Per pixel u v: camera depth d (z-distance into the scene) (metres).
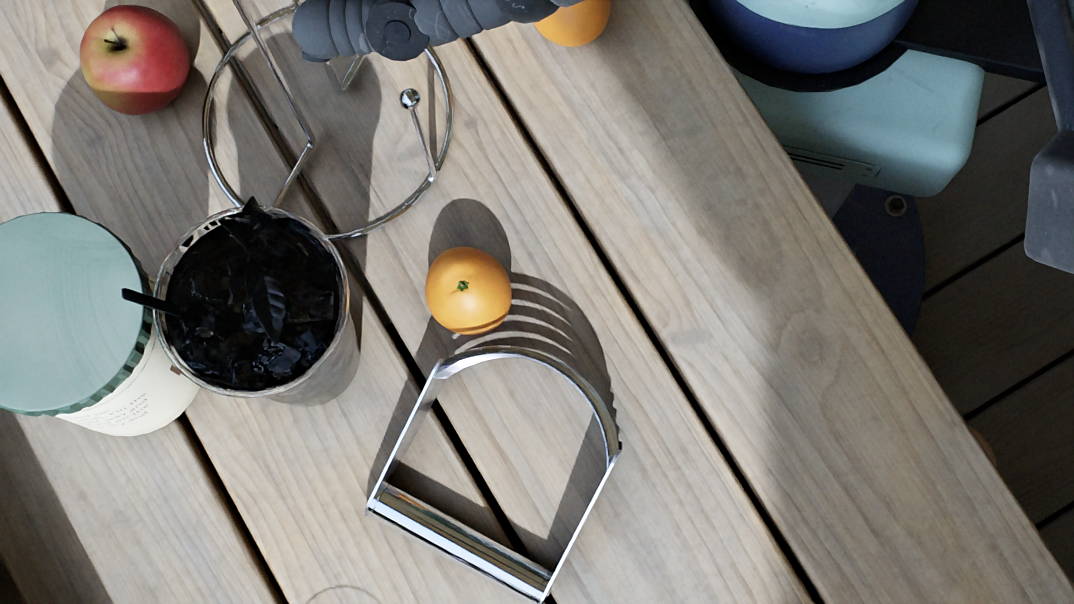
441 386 0.821
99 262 0.693
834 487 0.808
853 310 0.829
